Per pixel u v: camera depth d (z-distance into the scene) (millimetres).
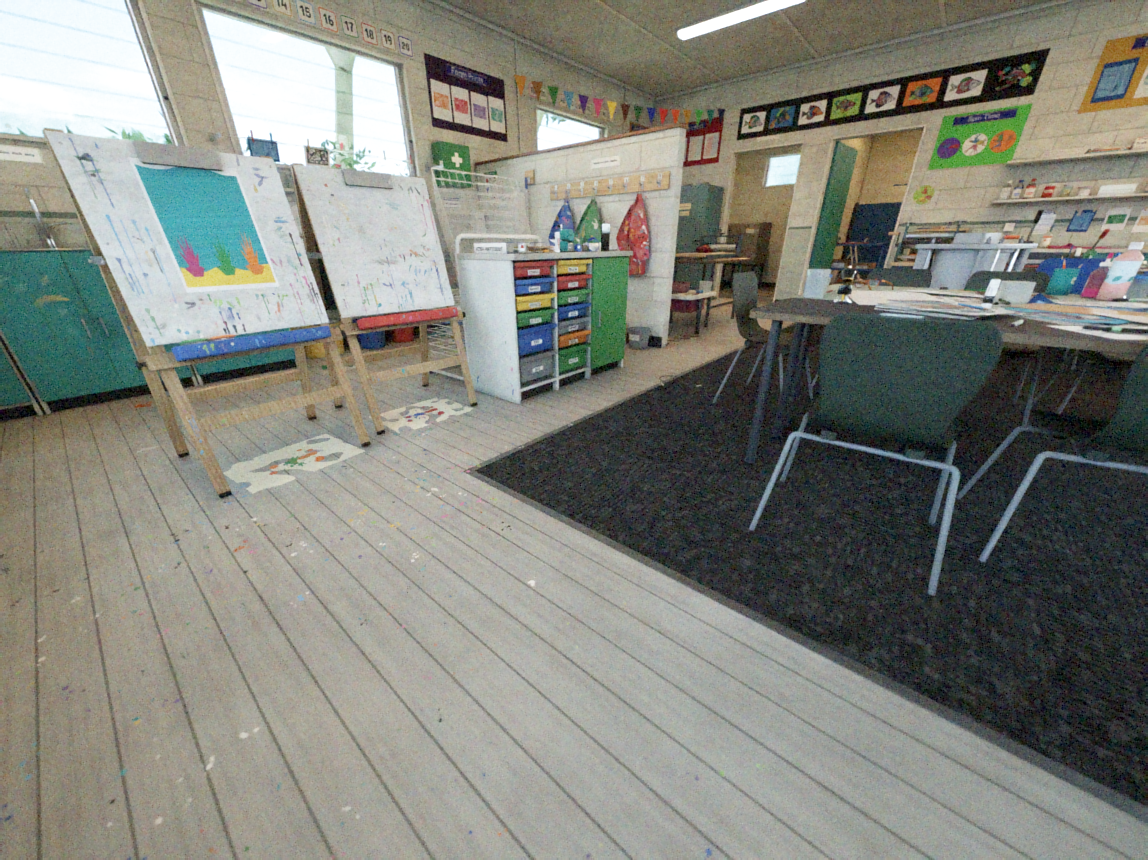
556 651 987
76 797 731
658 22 4295
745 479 1699
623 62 5232
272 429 2201
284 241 1705
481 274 2361
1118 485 1637
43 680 930
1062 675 923
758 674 930
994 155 4501
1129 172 4002
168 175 1438
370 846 669
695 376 3024
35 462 1880
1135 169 3976
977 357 892
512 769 765
